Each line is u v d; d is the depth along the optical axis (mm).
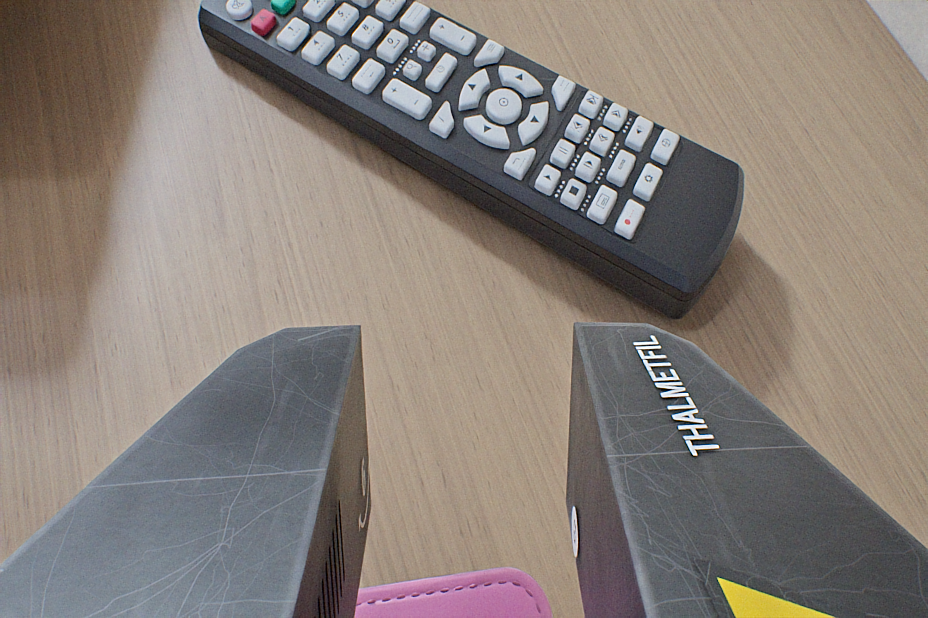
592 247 240
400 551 210
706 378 92
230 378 92
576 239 242
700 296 244
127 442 215
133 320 232
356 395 98
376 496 216
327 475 78
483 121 253
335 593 83
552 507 220
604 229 238
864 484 234
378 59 267
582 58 303
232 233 249
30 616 63
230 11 271
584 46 306
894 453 240
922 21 318
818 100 306
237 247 247
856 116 304
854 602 64
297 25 269
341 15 273
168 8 290
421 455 222
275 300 240
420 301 245
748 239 271
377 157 270
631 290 244
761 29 321
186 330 232
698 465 79
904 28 327
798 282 265
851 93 310
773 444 82
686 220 241
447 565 209
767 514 73
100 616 63
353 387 96
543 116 256
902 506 232
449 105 256
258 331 234
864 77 315
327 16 275
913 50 325
